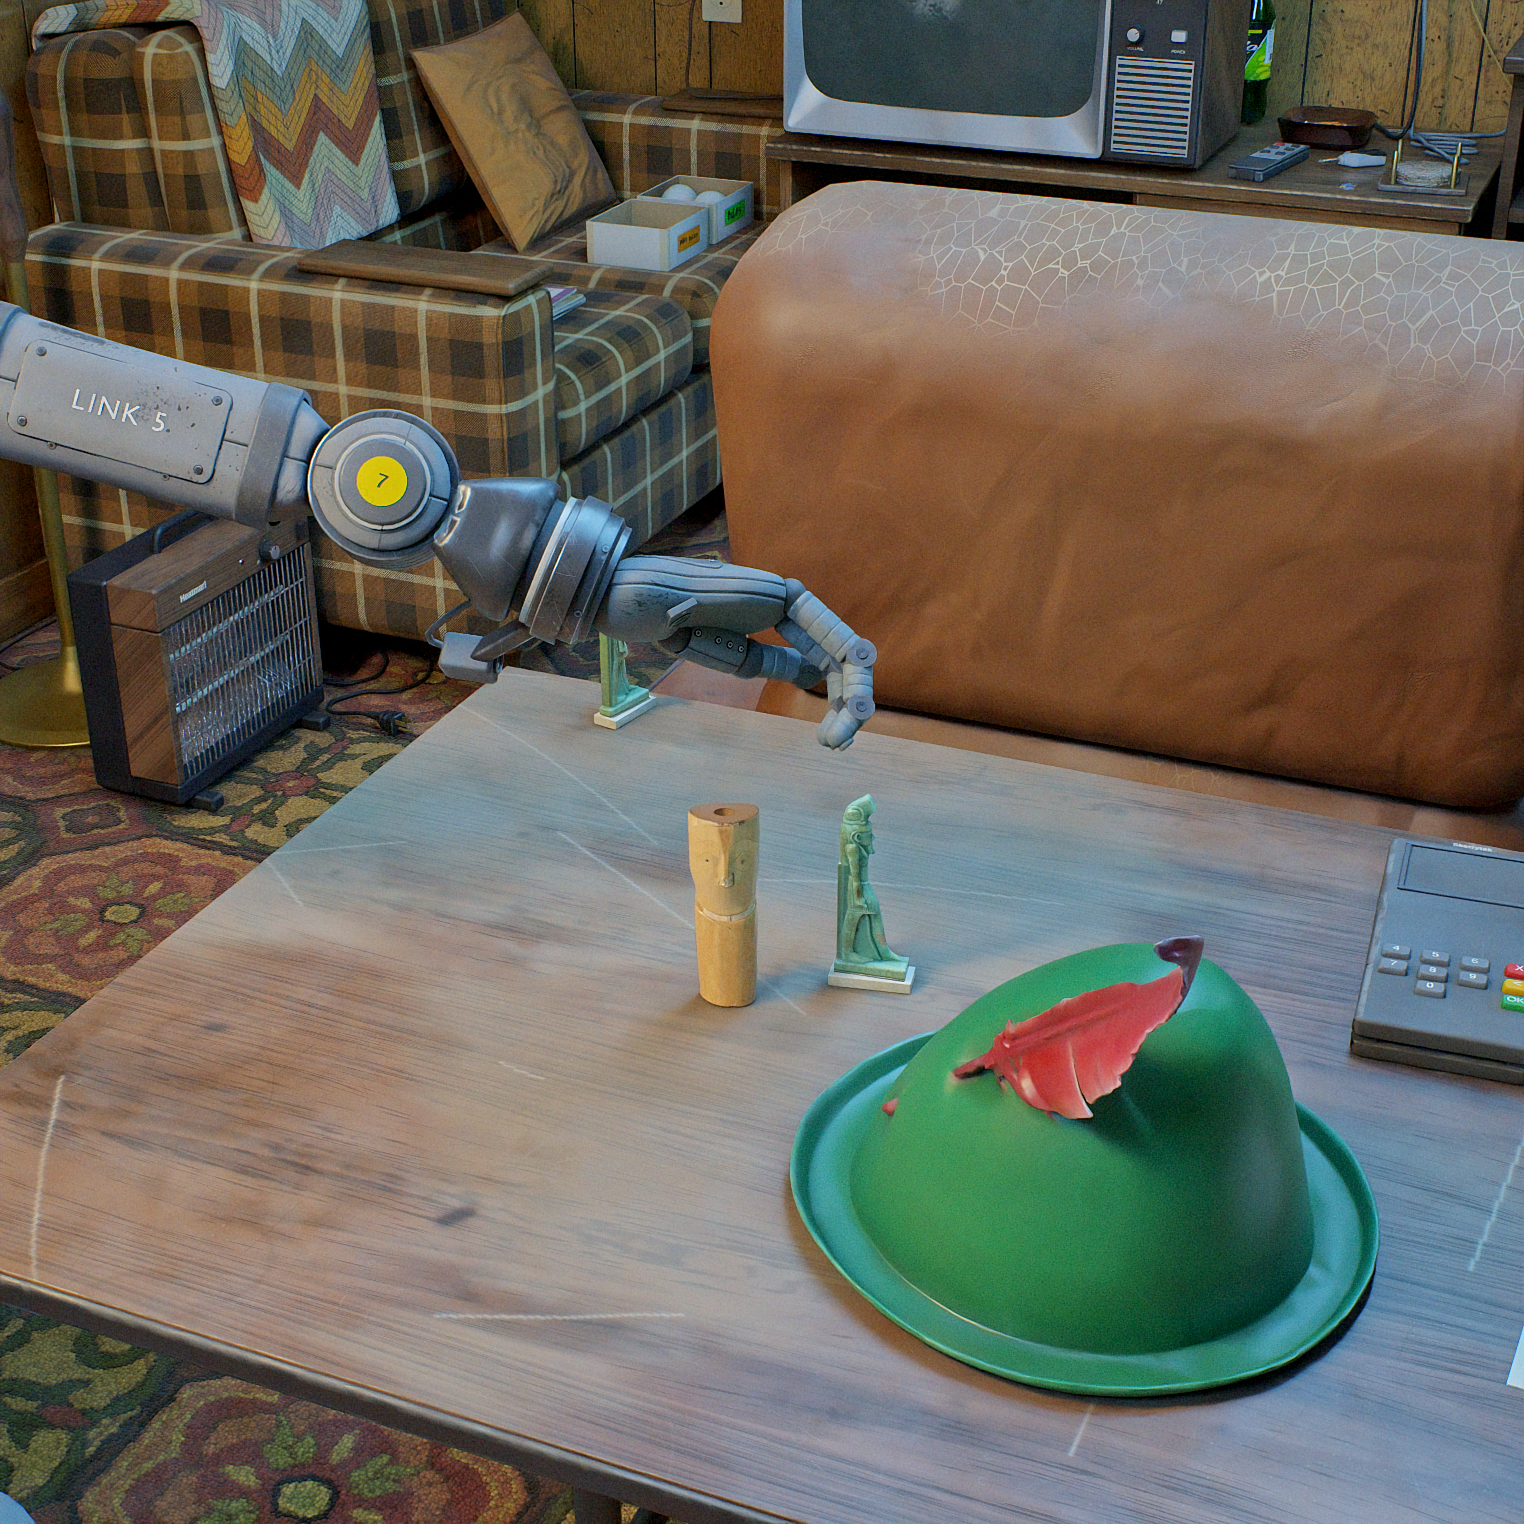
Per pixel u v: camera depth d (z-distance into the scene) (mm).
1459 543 1251
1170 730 1407
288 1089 1054
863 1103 1038
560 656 3265
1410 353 1231
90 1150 1014
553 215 3570
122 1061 1075
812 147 3316
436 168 3550
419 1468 1869
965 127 3231
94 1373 1969
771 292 1359
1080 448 1308
